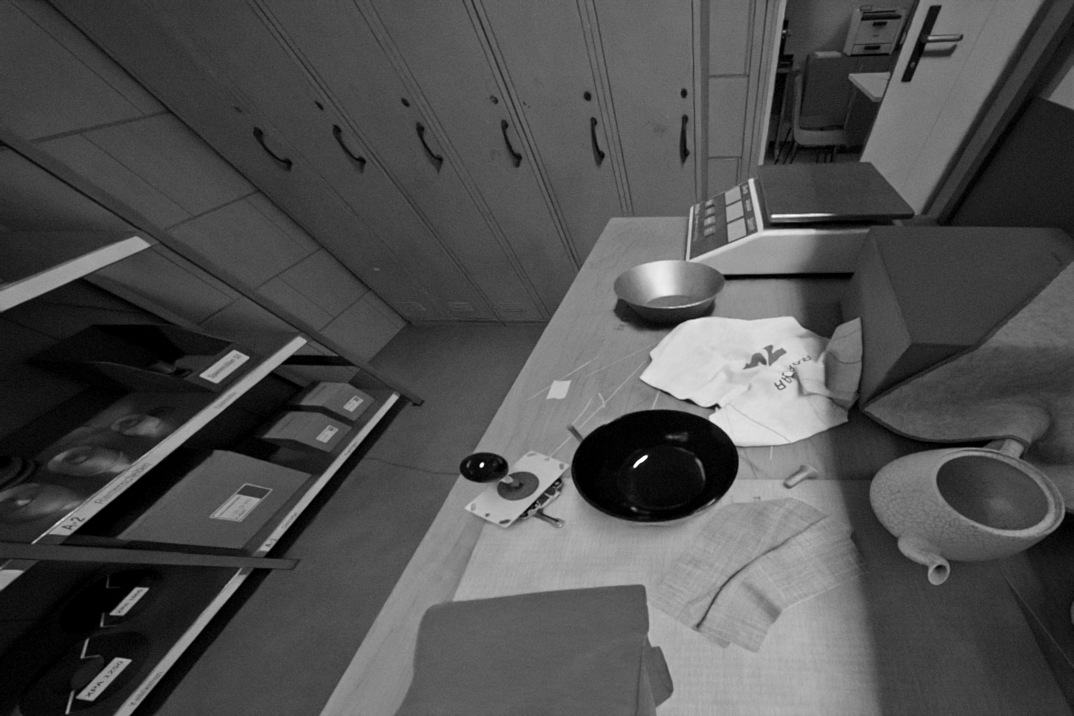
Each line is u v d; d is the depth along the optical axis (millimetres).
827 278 573
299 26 893
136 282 1074
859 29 2840
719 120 1282
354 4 852
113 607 938
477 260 1534
